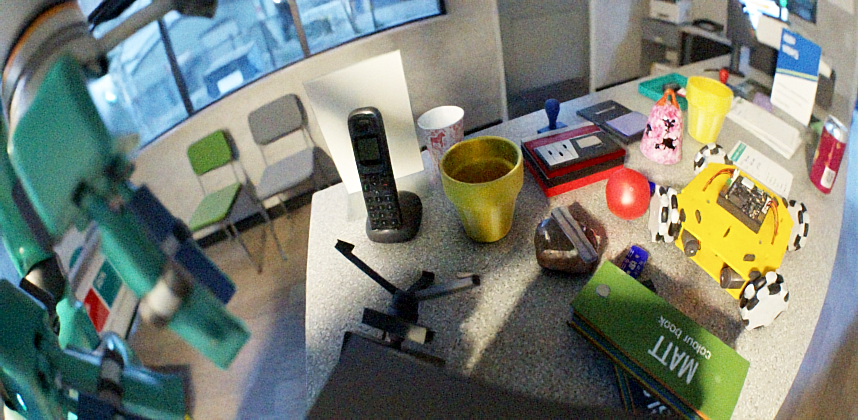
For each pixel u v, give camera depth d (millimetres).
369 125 350
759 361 158
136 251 77
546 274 330
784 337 154
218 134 1732
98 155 60
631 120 523
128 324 1380
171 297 85
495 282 338
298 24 1787
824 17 702
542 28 2301
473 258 372
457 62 2222
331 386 125
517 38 2281
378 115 347
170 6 87
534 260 349
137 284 77
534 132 582
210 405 1060
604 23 2441
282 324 1454
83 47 52
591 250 291
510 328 289
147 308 77
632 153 466
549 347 263
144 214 112
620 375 209
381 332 314
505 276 341
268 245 2022
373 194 383
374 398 118
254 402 1093
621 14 2448
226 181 2009
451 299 332
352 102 427
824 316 545
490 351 275
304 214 2239
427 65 2162
